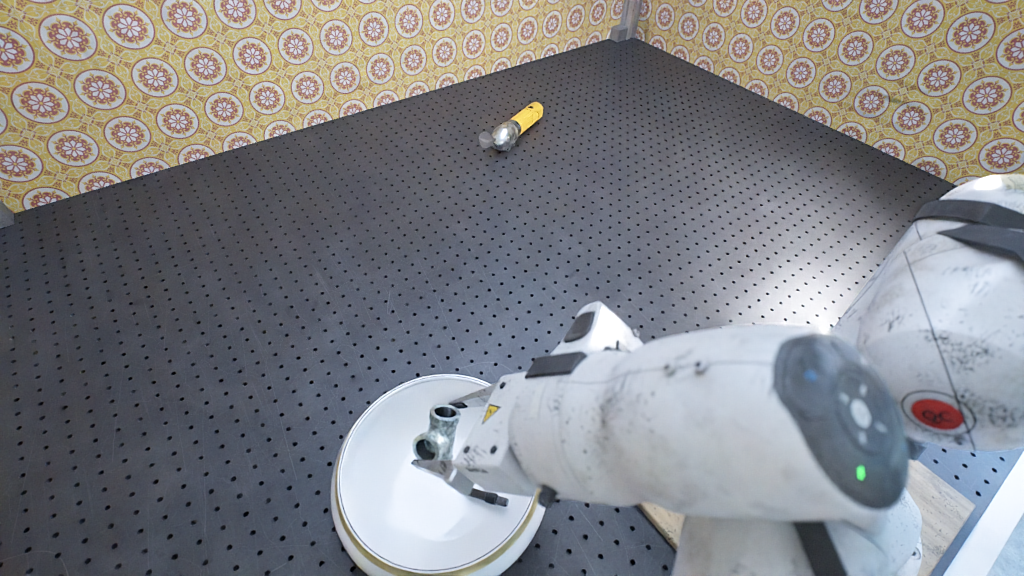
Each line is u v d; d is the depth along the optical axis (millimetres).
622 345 333
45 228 879
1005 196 351
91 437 620
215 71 957
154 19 854
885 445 188
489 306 784
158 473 592
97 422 634
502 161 1062
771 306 801
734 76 1344
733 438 189
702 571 236
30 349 706
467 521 552
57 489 576
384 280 816
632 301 800
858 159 1107
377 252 861
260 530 552
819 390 183
